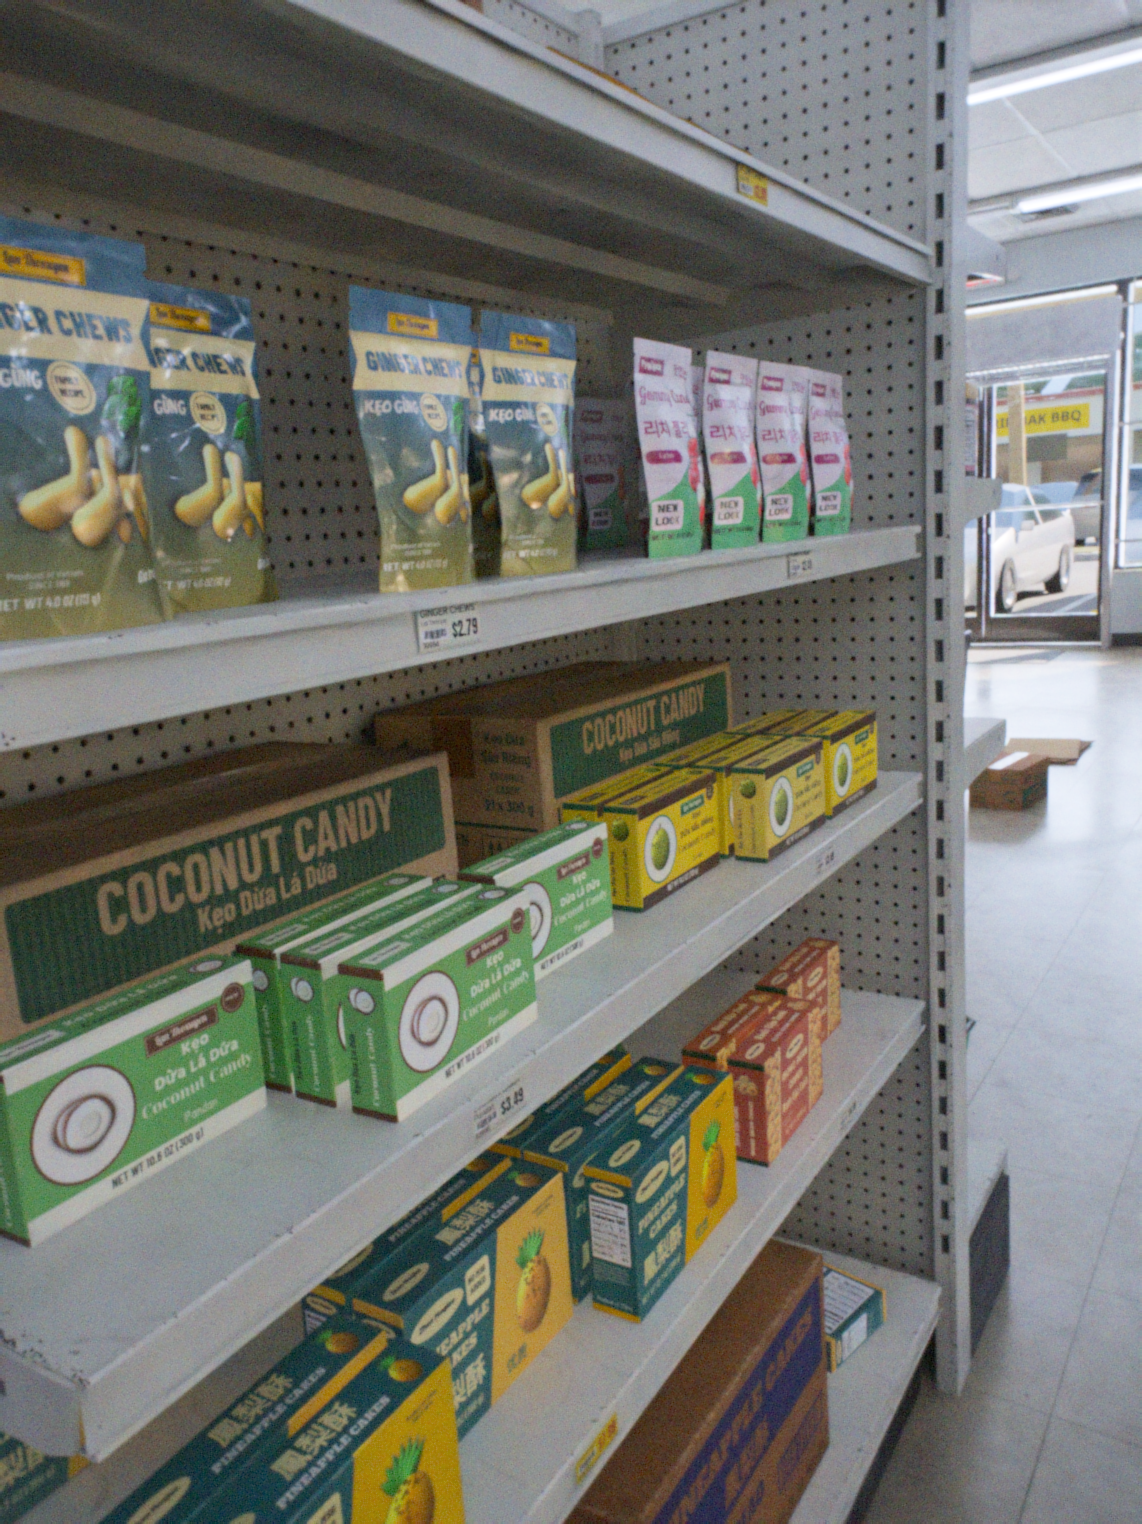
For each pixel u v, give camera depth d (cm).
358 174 92.1
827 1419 135.7
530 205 104.2
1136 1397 165.9
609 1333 96.7
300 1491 66.5
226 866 79.8
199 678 54.0
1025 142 647.7
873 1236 171.5
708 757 120.8
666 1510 103.0
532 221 109.6
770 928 170.1
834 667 157.0
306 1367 76.2
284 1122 71.2
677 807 108.2
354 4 58.2
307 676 59.6
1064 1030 276.5
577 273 125.1
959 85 135.9
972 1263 172.5
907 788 144.5
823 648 157.3
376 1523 70.7
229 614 59.4
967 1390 168.7
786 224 102.2
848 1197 172.4
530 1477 83.0
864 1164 169.9
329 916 78.5
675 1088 108.9
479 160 85.6
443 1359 75.9
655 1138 100.5
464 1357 86.4
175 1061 67.1
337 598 68.1
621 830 103.0
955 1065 158.5
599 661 153.8
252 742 112.6
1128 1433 159.9
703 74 150.6
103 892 71.9
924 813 154.6
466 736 115.6
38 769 94.2
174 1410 92.0
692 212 110.7
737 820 116.4
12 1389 53.2
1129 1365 171.8
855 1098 134.7
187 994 67.5
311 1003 71.4
